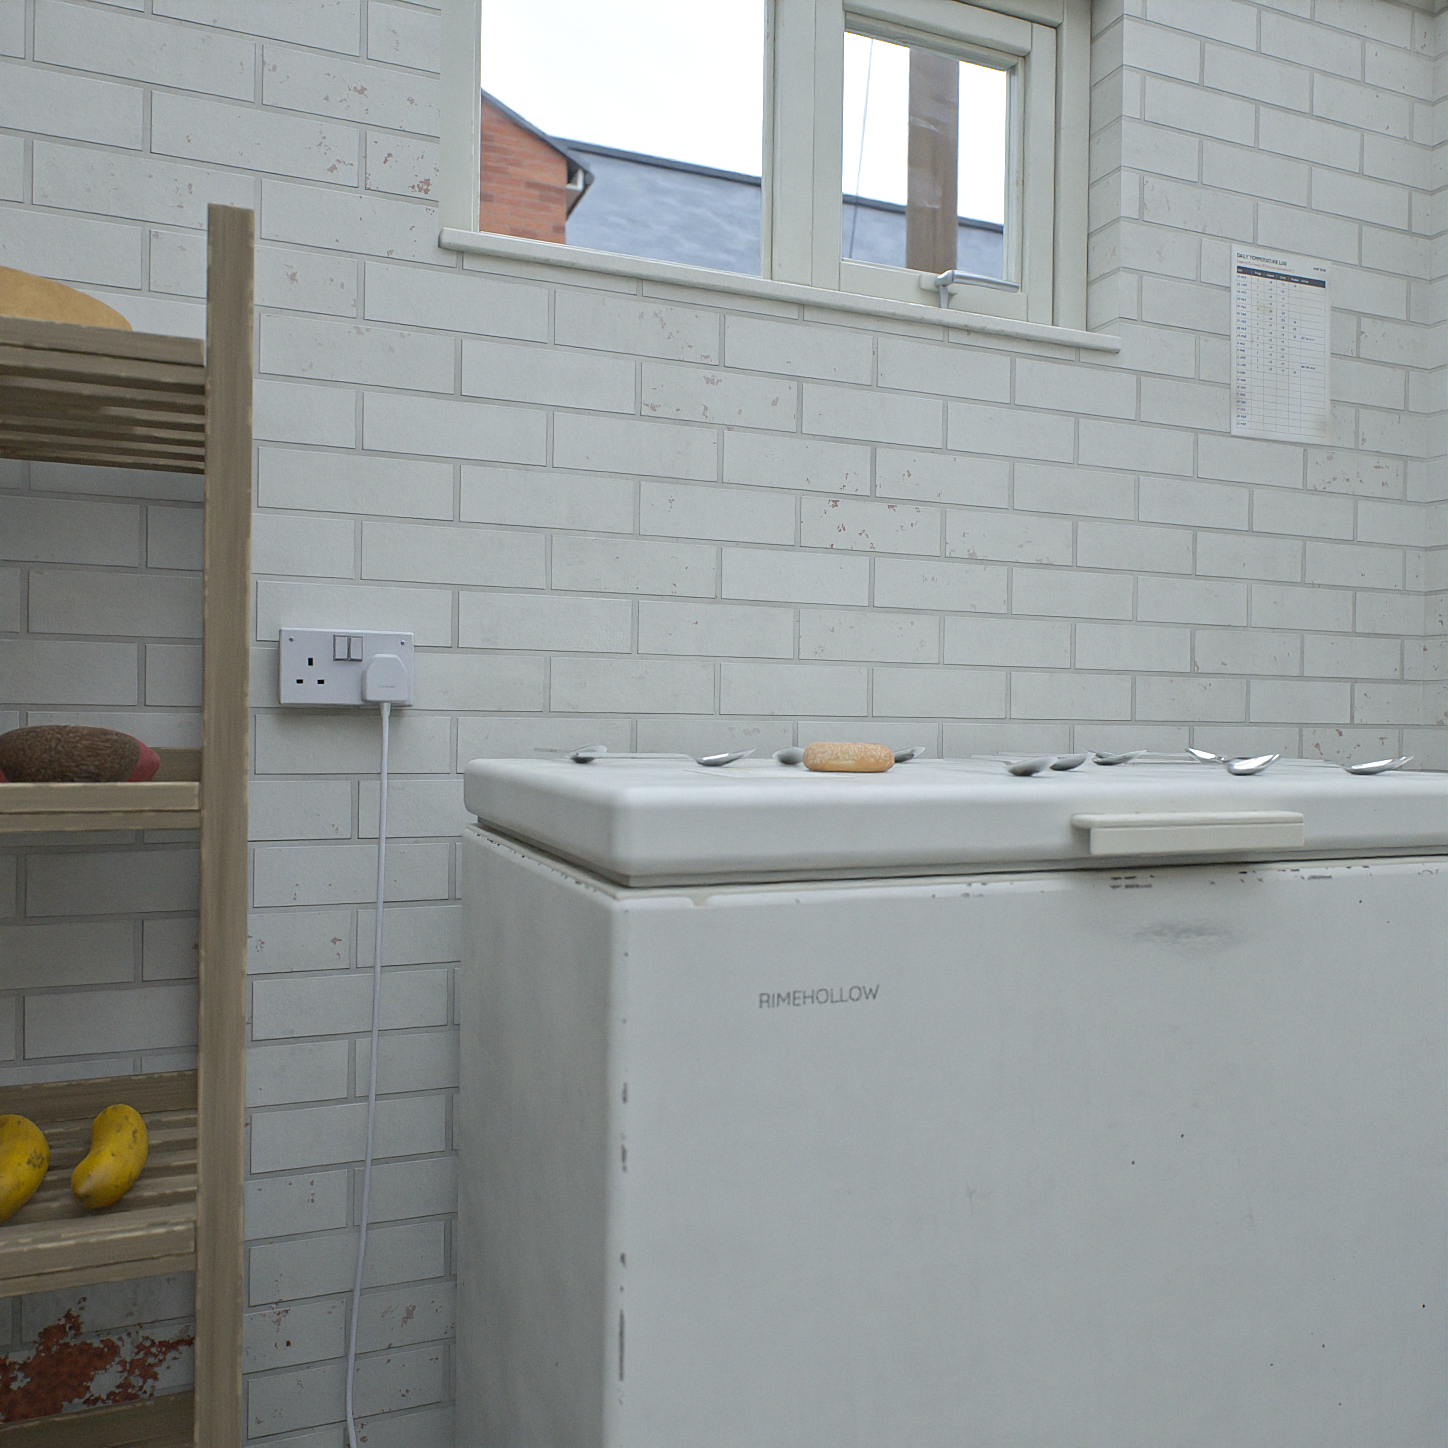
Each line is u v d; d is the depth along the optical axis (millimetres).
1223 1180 1043
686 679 1559
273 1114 1377
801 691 1620
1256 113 1906
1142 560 1831
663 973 850
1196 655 1872
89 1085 1275
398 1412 1433
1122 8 1810
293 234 1375
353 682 1372
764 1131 880
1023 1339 967
